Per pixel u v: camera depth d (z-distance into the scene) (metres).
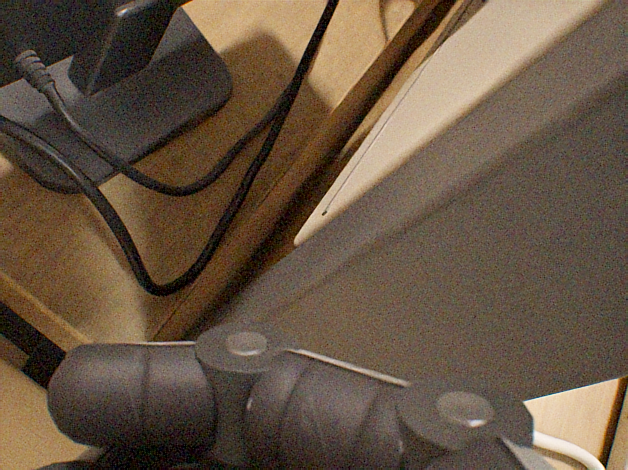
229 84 0.347
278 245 0.345
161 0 0.271
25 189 0.282
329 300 0.164
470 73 0.176
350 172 0.223
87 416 0.093
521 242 0.122
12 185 0.280
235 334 0.102
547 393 0.148
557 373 0.142
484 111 0.142
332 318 0.169
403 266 0.142
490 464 0.073
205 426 0.096
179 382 0.095
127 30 0.270
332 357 0.182
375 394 0.088
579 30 0.127
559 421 0.340
